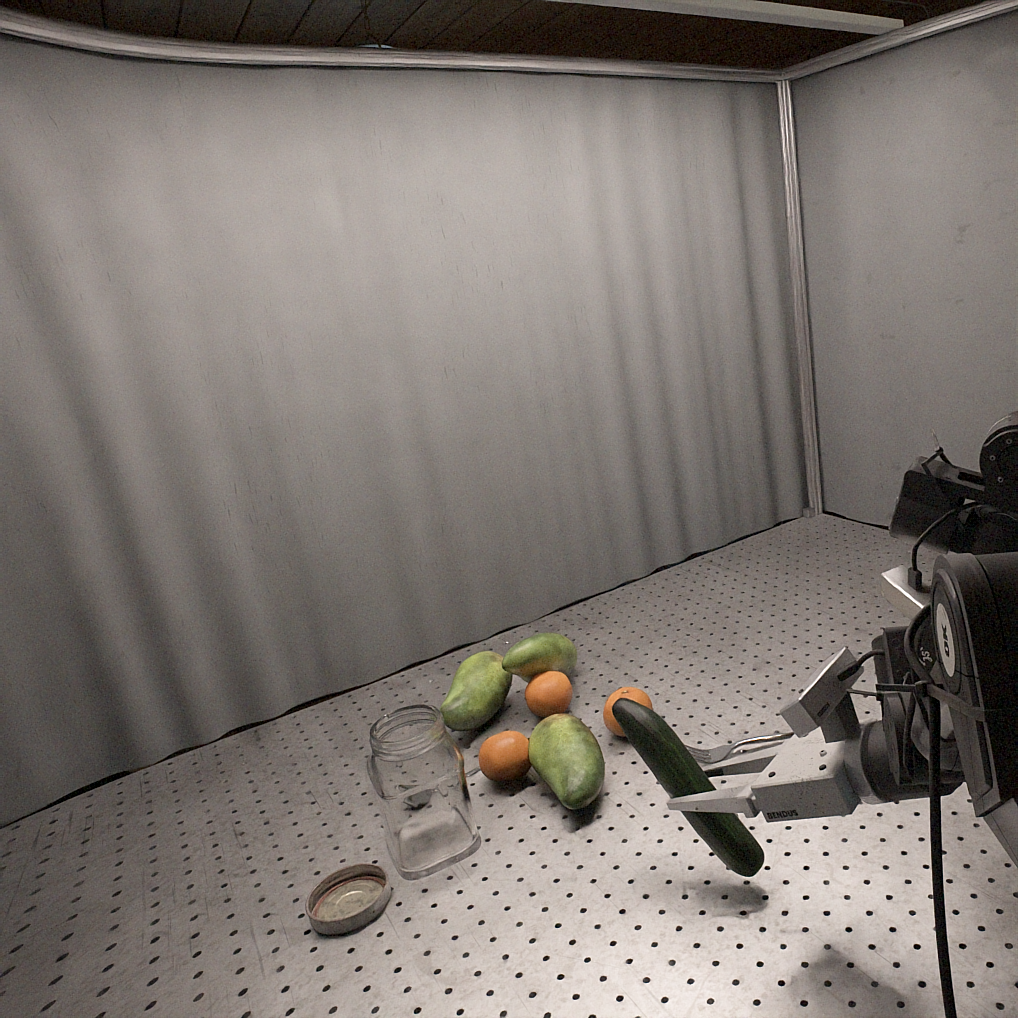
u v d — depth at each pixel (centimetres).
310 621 112.6
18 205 88.0
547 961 66.4
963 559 29.0
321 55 101.9
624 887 73.9
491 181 120.4
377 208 111.1
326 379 109.9
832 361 158.7
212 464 102.4
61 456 92.7
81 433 93.6
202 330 100.5
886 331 147.3
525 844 80.9
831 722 63.0
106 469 95.1
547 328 128.1
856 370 153.6
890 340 147.0
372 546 116.3
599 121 130.3
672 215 140.6
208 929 73.6
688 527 152.6
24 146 88.0
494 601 128.9
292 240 105.4
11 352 89.1
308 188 105.4
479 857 79.6
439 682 115.6
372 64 106.5
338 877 77.0
